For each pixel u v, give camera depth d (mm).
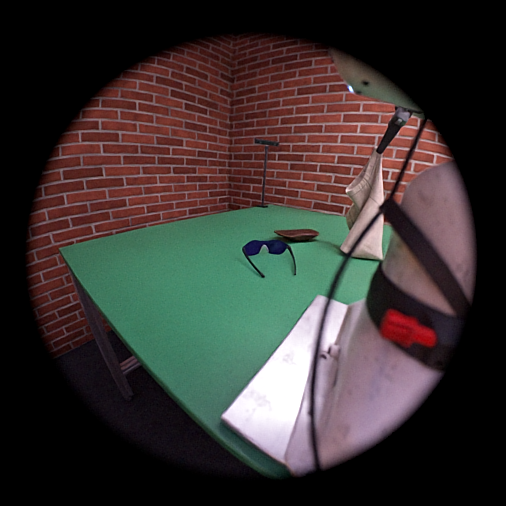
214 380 224
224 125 1554
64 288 980
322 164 1267
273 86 1282
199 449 710
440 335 105
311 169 1321
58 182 827
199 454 690
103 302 338
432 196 112
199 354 257
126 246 589
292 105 1253
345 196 1242
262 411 181
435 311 115
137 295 367
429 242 114
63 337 1016
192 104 1275
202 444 731
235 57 1362
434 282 112
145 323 301
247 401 190
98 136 909
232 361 251
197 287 406
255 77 1333
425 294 122
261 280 446
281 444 153
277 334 299
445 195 104
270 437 159
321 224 988
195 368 237
